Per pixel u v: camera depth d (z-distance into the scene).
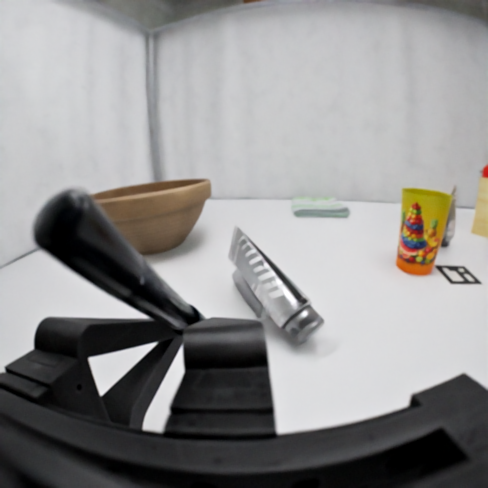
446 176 0.724
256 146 0.882
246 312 0.261
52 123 0.489
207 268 0.372
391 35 0.599
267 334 0.224
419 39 0.573
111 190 0.501
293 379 0.169
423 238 0.283
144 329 0.079
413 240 0.295
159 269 0.372
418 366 0.159
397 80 0.659
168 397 0.153
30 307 0.248
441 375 0.143
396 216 0.626
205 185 0.425
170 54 0.822
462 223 0.539
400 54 0.614
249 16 0.698
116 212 0.326
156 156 0.966
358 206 0.761
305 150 0.848
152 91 0.865
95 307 0.264
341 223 0.576
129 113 0.808
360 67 0.681
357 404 0.139
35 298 0.271
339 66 0.698
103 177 0.724
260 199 0.933
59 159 0.536
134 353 0.196
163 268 0.375
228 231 0.552
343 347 0.197
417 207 0.277
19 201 0.430
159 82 0.871
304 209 0.634
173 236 0.420
